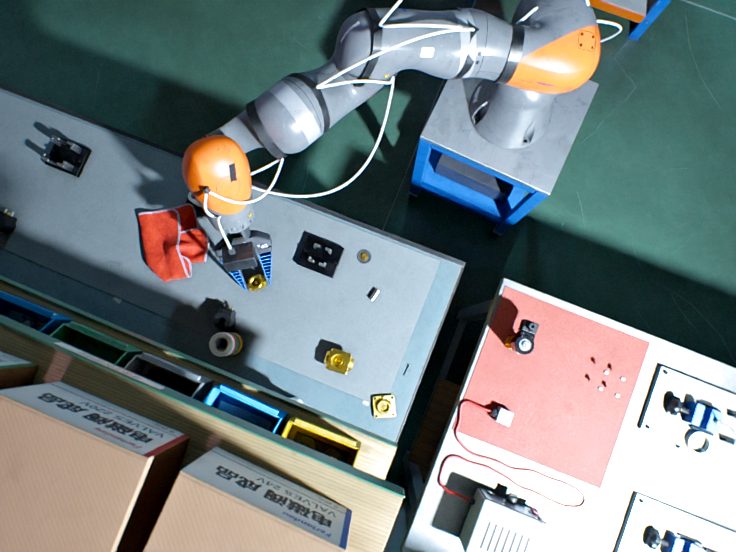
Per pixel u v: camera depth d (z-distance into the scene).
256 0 2.154
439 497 1.117
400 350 1.158
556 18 0.958
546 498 1.105
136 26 2.155
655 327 1.934
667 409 1.101
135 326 1.184
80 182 1.231
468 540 1.023
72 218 1.220
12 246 1.216
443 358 1.942
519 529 1.017
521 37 0.959
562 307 1.162
